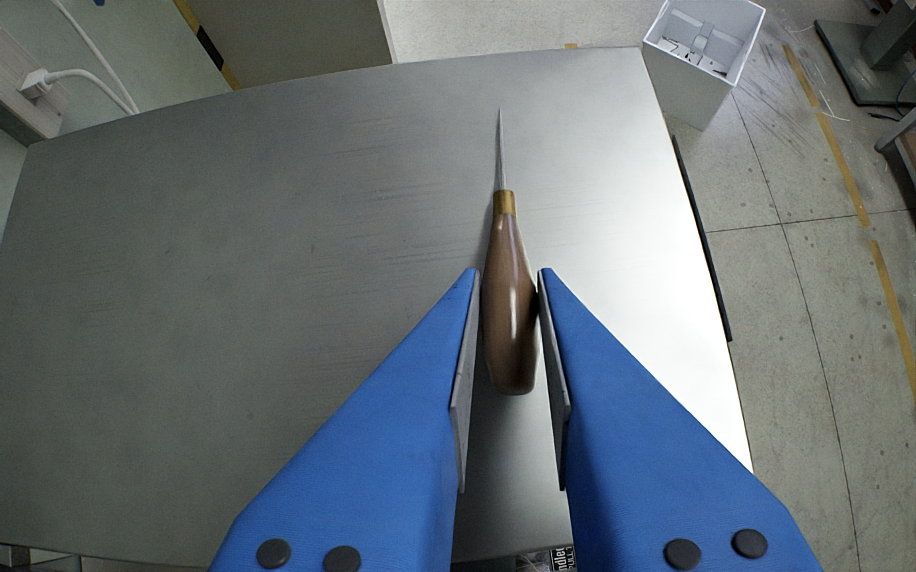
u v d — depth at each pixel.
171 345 0.154
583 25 1.749
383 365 0.094
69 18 0.384
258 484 0.140
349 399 0.081
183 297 0.160
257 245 0.170
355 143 0.187
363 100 0.195
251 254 0.168
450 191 0.182
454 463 0.084
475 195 0.181
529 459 0.149
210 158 0.182
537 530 0.141
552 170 0.187
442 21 1.722
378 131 0.190
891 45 1.587
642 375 0.090
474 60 0.205
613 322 0.167
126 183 0.176
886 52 1.627
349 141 0.187
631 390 0.085
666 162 0.192
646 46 1.399
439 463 0.069
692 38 1.698
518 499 0.145
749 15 1.503
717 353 0.165
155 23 0.603
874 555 1.117
